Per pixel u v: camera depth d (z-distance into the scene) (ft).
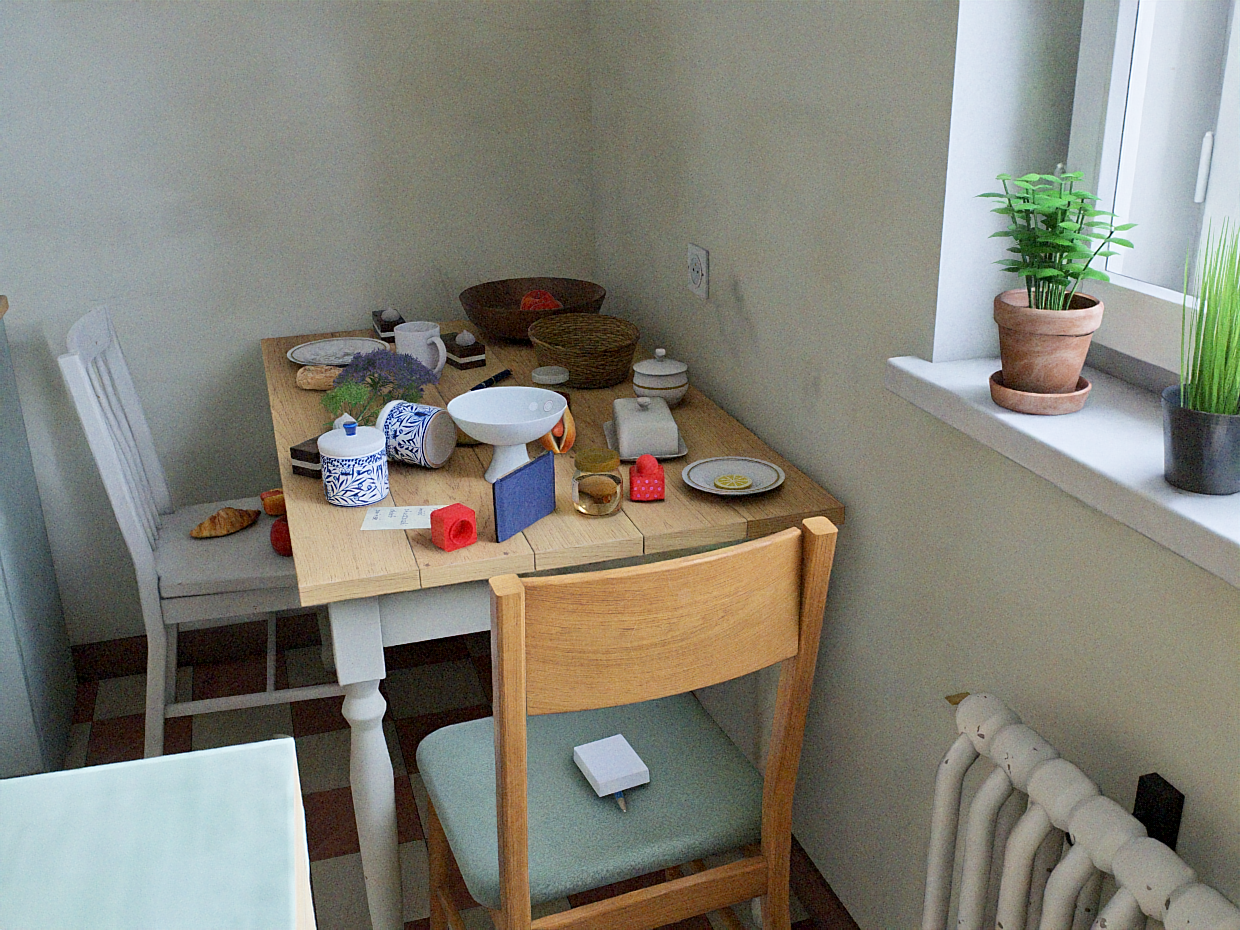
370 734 5.226
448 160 8.342
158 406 8.314
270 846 0.968
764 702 5.820
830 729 5.972
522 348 7.855
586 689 3.987
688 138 6.807
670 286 7.407
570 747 5.276
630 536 5.084
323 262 8.321
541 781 5.051
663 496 5.410
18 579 7.213
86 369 7.019
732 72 6.109
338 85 7.961
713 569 3.987
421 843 7.045
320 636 9.225
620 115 7.920
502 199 8.547
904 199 4.693
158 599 6.917
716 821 4.826
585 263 8.893
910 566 5.009
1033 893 3.985
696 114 6.646
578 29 8.305
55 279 7.840
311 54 7.846
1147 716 3.713
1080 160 4.275
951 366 4.578
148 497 7.530
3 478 7.164
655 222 7.524
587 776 4.990
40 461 8.200
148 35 7.522
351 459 5.334
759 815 4.872
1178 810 3.602
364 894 6.648
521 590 3.741
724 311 6.618
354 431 5.425
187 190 7.900
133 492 7.134
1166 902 3.119
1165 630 3.589
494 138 8.385
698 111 6.613
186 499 8.593
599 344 7.564
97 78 7.518
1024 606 4.267
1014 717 3.865
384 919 5.567
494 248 8.650
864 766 5.658
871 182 4.919
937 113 4.400
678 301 7.304
